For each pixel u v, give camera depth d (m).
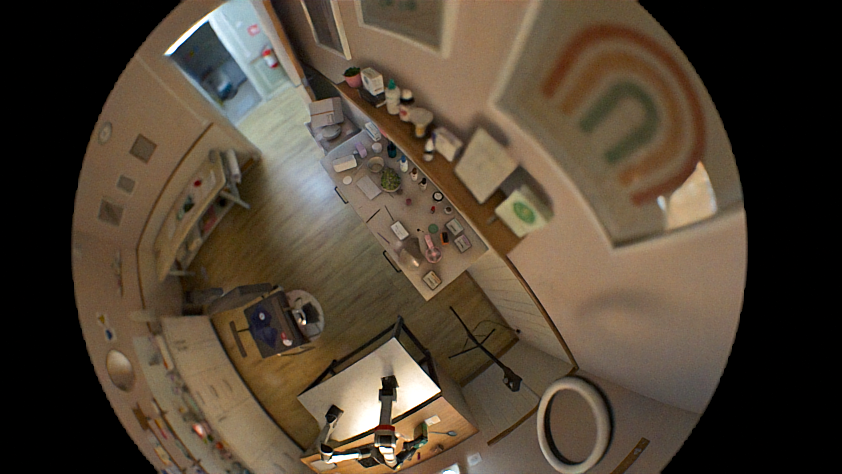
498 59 0.296
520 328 1.465
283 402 1.671
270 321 1.327
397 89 0.605
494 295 1.550
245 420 1.195
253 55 1.452
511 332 1.784
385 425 0.673
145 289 1.038
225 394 1.231
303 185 2.077
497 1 0.158
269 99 2.384
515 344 1.665
